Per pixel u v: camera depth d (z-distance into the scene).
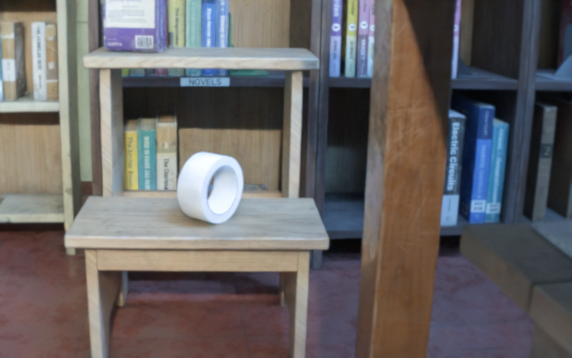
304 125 1.592
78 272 1.575
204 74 1.521
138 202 1.252
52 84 1.596
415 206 0.552
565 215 1.706
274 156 1.854
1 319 1.335
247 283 1.542
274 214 1.202
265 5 1.763
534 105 1.670
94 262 1.116
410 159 0.543
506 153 1.650
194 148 1.826
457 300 1.464
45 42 1.573
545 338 0.602
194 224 1.145
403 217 0.553
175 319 1.367
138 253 1.116
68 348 1.239
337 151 1.869
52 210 1.677
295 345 1.163
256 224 1.151
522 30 1.555
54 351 1.226
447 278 1.577
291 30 1.753
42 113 1.763
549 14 1.847
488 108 1.609
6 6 1.693
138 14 1.252
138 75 1.497
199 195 1.103
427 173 0.547
